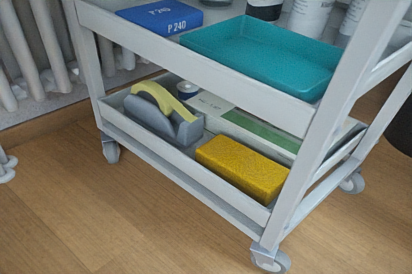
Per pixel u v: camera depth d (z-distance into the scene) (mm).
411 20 1092
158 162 581
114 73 651
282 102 318
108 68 637
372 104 933
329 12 469
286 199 395
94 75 563
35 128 726
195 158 517
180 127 537
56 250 552
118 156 683
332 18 531
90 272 528
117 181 667
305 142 326
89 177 671
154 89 544
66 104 760
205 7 569
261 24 458
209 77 366
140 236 579
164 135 576
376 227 626
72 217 600
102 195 639
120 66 683
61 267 532
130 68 677
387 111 535
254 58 438
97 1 489
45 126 741
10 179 654
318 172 499
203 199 536
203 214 620
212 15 545
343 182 661
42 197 628
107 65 632
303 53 440
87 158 709
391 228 627
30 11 537
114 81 817
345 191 675
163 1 510
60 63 559
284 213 413
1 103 540
